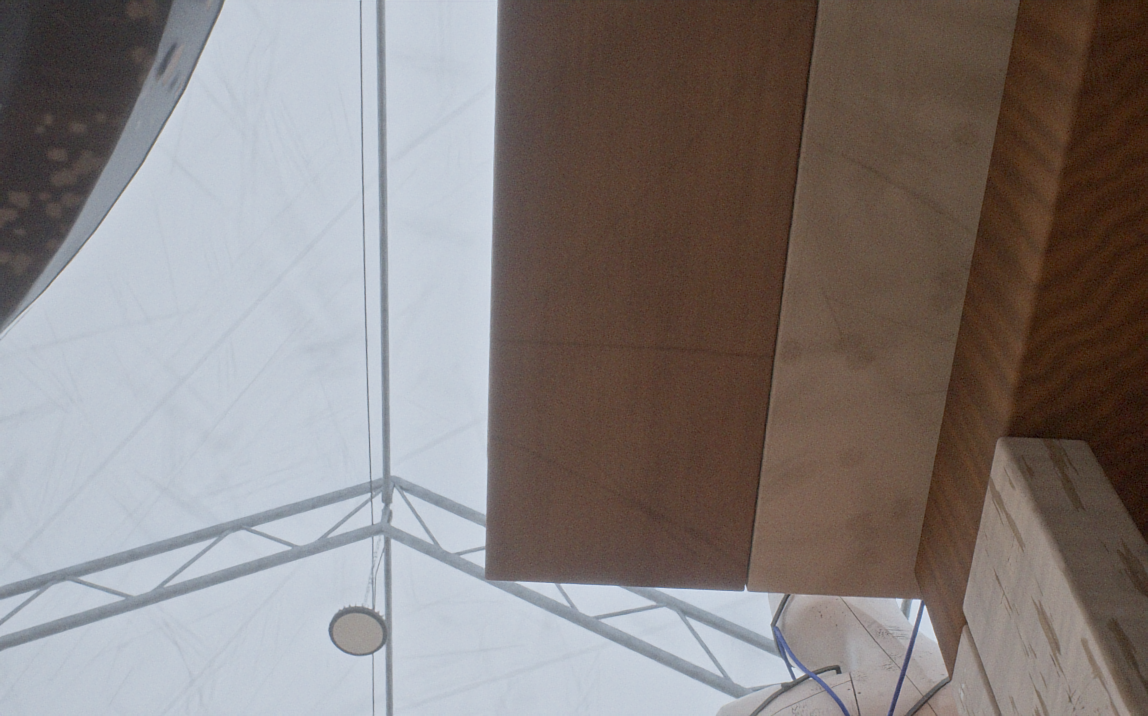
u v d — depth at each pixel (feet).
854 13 2.006
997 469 1.955
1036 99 1.895
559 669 27.719
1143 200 1.816
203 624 27.366
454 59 23.929
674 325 2.223
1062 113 1.793
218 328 24.984
